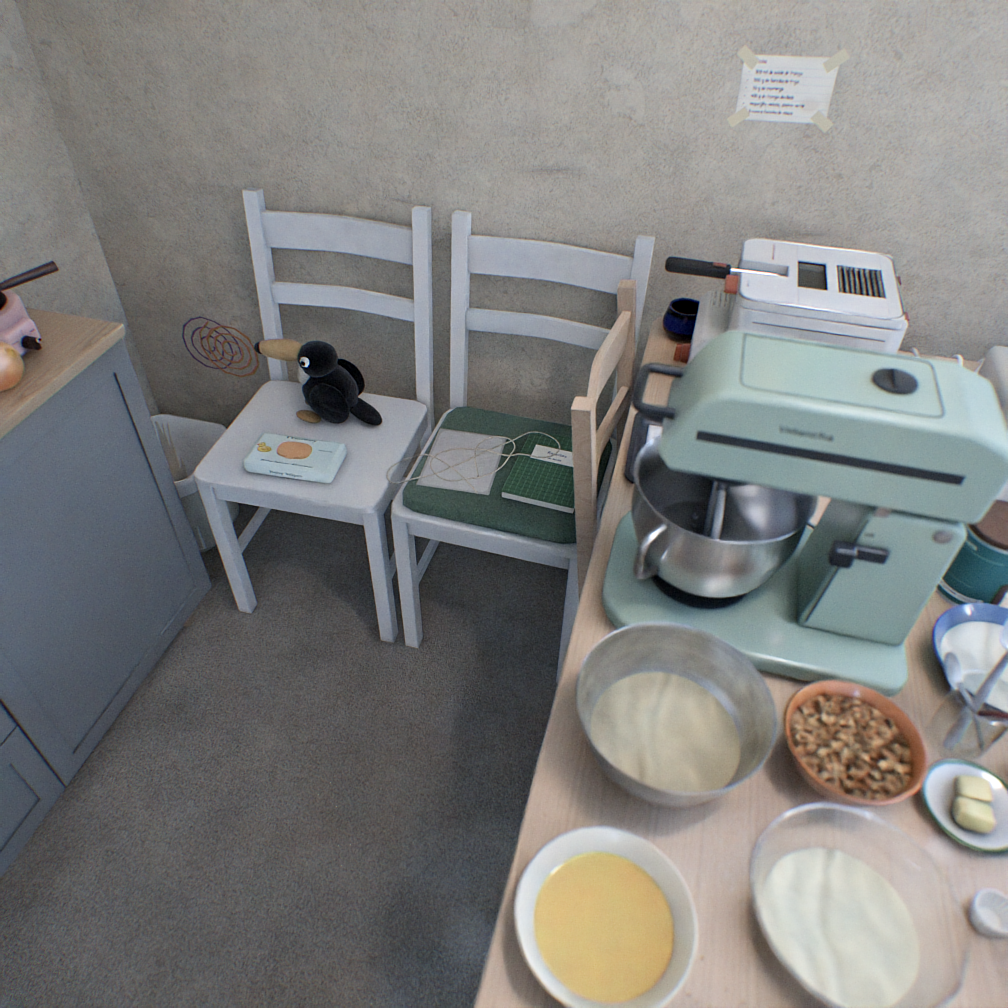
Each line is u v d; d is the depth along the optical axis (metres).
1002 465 0.718
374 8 1.401
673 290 1.602
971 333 1.500
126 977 1.346
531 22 1.349
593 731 0.830
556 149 1.479
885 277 1.220
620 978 0.669
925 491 0.758
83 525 1.402
